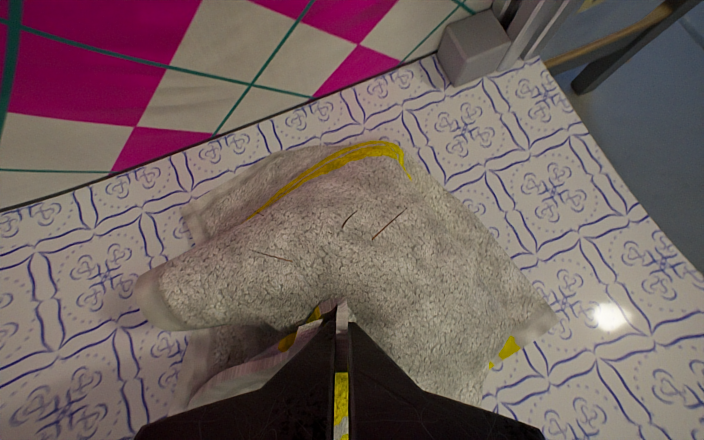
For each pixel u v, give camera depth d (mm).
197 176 234
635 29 803
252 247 135
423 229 147
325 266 133
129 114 192
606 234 224
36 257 221
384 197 151
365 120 244
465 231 210
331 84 238
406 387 92
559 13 216
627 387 204
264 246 134
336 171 167
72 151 201
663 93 1039
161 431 78
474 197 230
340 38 204
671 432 200
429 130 242
